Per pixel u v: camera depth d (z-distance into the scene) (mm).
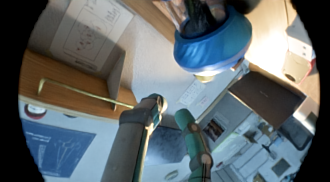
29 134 553
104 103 466
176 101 945
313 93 224
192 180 102
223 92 1172
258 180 3587
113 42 530
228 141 2253
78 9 405
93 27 463
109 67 585
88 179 1024
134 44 578
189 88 927
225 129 2092
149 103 101
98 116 397
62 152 728
